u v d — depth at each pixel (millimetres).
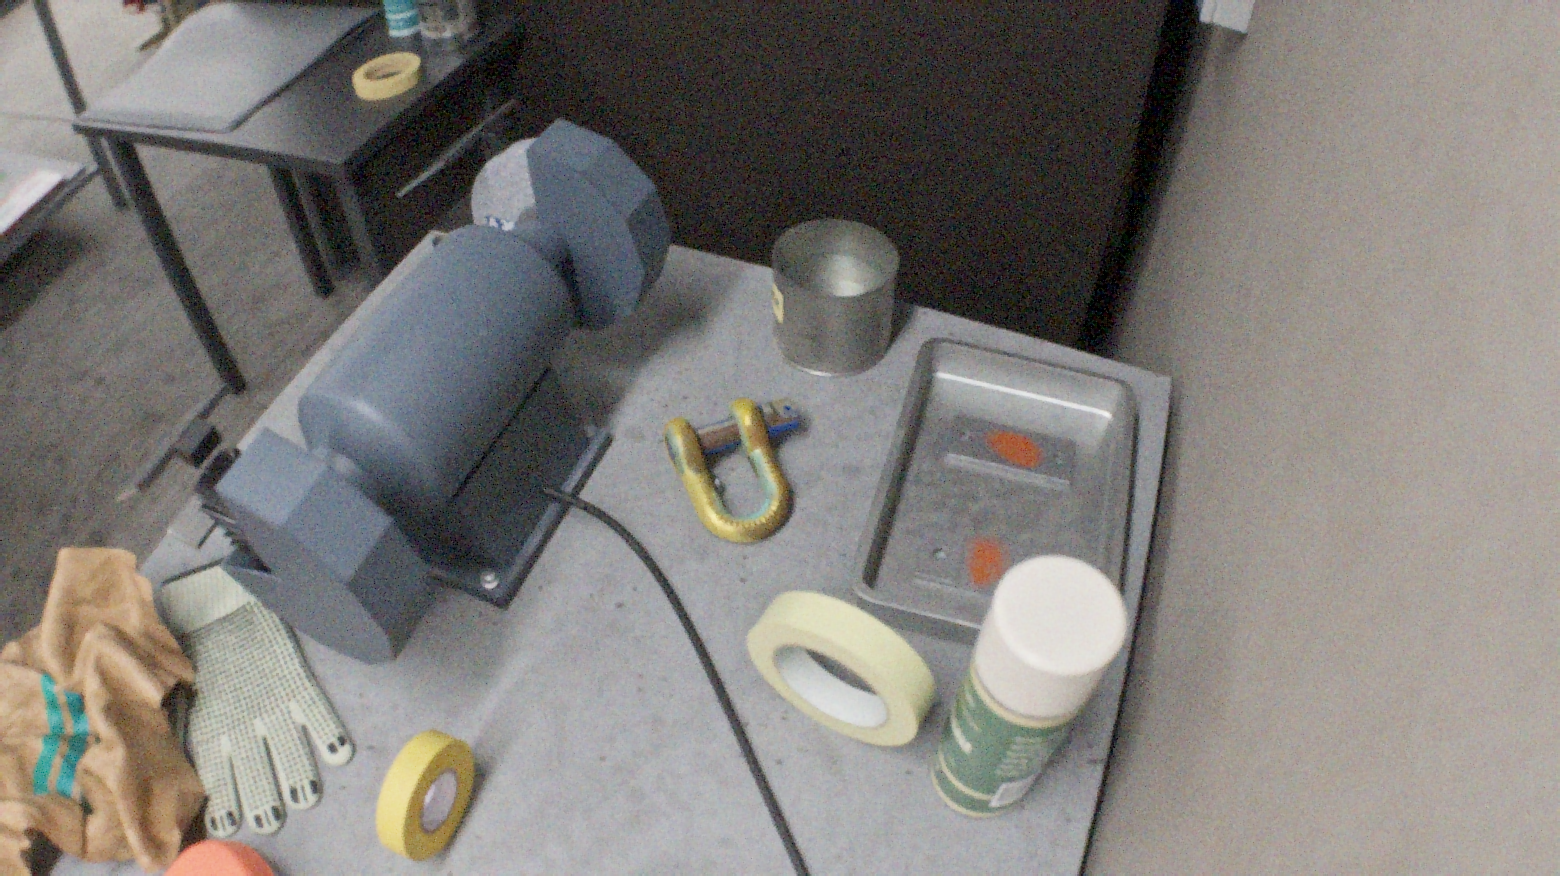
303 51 1446
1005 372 774
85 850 470
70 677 532
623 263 678
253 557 550
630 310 713
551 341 633
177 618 620
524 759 580
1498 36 238
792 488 725
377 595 475
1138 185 2130
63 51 2146
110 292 2284
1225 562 487
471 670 621
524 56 1580
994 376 781
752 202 1659
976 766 501
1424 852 183
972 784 519
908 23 1297
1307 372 422
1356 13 429
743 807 564
